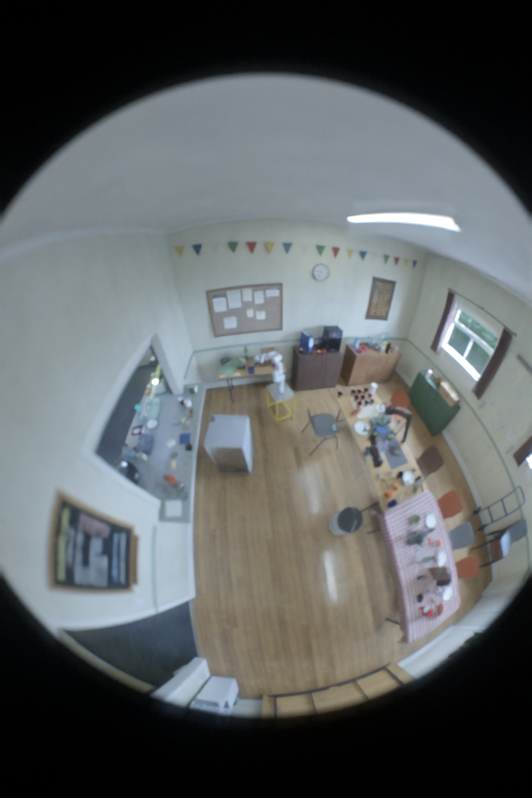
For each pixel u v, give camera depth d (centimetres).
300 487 243.8
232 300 278.7
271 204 128.2
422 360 323.8
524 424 72.8
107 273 90.8
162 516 138.2
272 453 286.5
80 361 77.2
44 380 47.7
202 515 215.8
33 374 39.6
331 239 216.9
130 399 389.3
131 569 69.9
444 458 234.5
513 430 95.9
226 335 321.3
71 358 68.9
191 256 217.2
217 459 230.9
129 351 136.5
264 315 304.7
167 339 221.8
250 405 361.7
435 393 260.8
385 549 158.4
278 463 273.6
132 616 38.0
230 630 94.3
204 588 139.2
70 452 62.0
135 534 96.1
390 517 137.9
